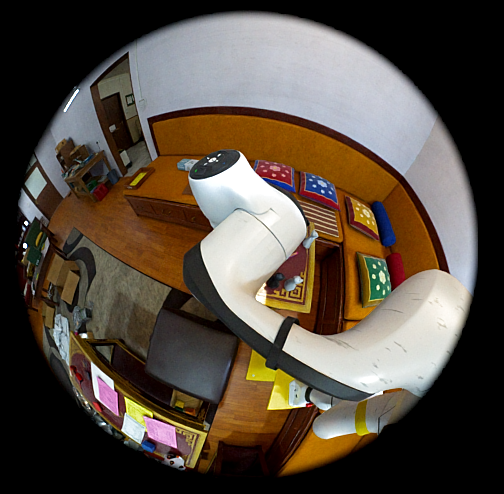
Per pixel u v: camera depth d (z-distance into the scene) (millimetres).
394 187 862
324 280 1114
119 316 868
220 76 593
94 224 1339
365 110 497
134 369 584
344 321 701
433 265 359
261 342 86
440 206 304
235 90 723
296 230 156
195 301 1060
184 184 1081
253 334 92
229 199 160
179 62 391
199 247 151
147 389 515
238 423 515
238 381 763
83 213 1439
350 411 97
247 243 141
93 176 1815
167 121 953
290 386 400
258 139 1067
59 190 1426
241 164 142
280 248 152
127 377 517
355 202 1019
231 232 147
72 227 1267
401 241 774
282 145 1061
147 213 1325
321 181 1061
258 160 1184
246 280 140
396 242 843
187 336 587
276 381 424
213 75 581
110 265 1092
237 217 156
